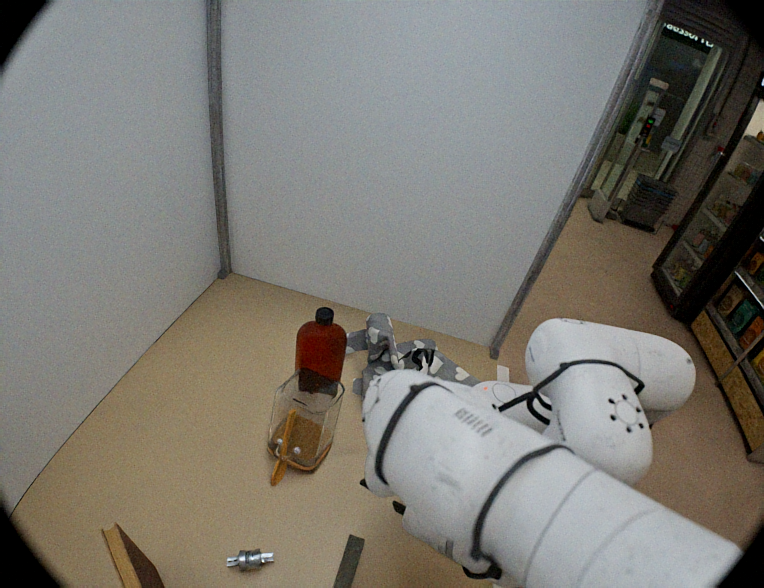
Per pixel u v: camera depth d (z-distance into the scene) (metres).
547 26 0.577
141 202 0.653
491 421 0.226
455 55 0.634
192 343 0.825
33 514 0.489
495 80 0.643
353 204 0.840
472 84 0.655
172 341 0.818
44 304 0.504
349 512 0.616
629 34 0.554
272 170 0.835
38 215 0.458
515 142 0.695
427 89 0.676
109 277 0.625
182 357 0.791
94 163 0.528
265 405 0.743
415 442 0.230
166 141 0.669
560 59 0.601
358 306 1.008
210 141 0.803
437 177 0.765
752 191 2.292
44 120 0.424
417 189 0.789
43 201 0.460
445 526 0.204
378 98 0.703
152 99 0.601
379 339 0.801
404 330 0.982
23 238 0.444
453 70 0.648
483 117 0.683
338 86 0.705
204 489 0.597
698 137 3.948
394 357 0.780
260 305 0.957
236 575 0.511
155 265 0.742
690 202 4.463
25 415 0.501
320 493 0.632
